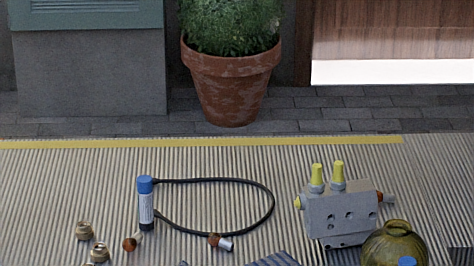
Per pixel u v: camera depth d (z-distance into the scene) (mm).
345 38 4229
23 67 3686
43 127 3719
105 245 1507
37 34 3624
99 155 1804
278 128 3726
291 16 3903
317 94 3989
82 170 1755
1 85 3990
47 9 3549
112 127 3723
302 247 1549
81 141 1850
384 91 4020
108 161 1785
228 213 1635
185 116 3808
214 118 3716
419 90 4031
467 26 4220
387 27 4206
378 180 1732
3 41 3896
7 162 1778
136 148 1828
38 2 3534
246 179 1719
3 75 3969
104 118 3788
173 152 1816
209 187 1708
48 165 1770
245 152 1818
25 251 1531
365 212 1508
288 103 3914
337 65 4244
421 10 4175
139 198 1558
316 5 4150
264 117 3805
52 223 1602
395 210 1646
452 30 4232
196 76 3629
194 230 1577
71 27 3581
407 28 4219
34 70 3694
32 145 1834
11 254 1523
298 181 1728
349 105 3903
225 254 1531
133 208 1646
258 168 1767
